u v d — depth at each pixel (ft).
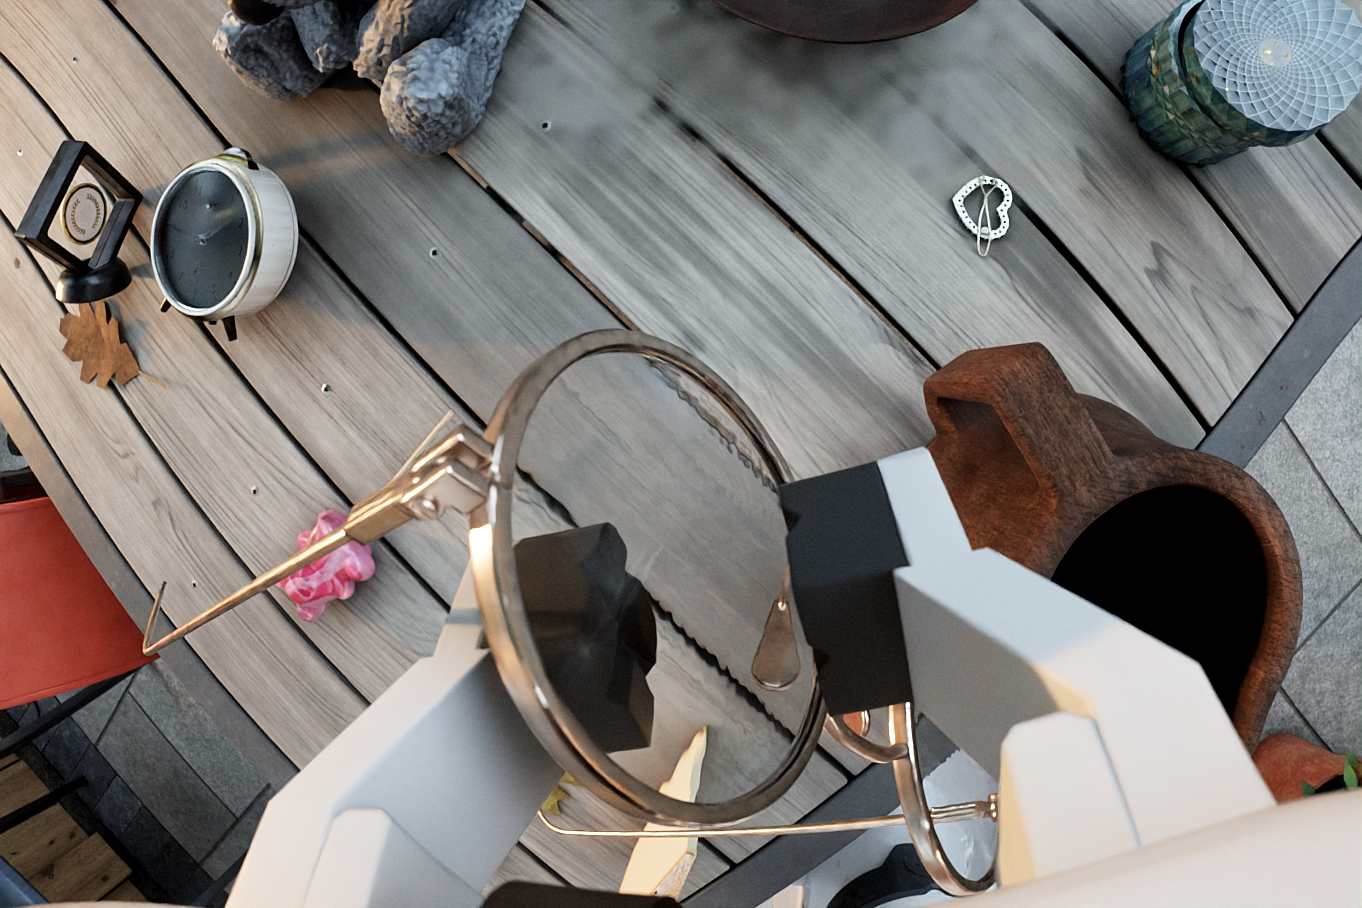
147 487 1.360
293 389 1.288
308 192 1.248
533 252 1.210
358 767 0.168
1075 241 1.101
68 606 2.146
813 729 0.228
